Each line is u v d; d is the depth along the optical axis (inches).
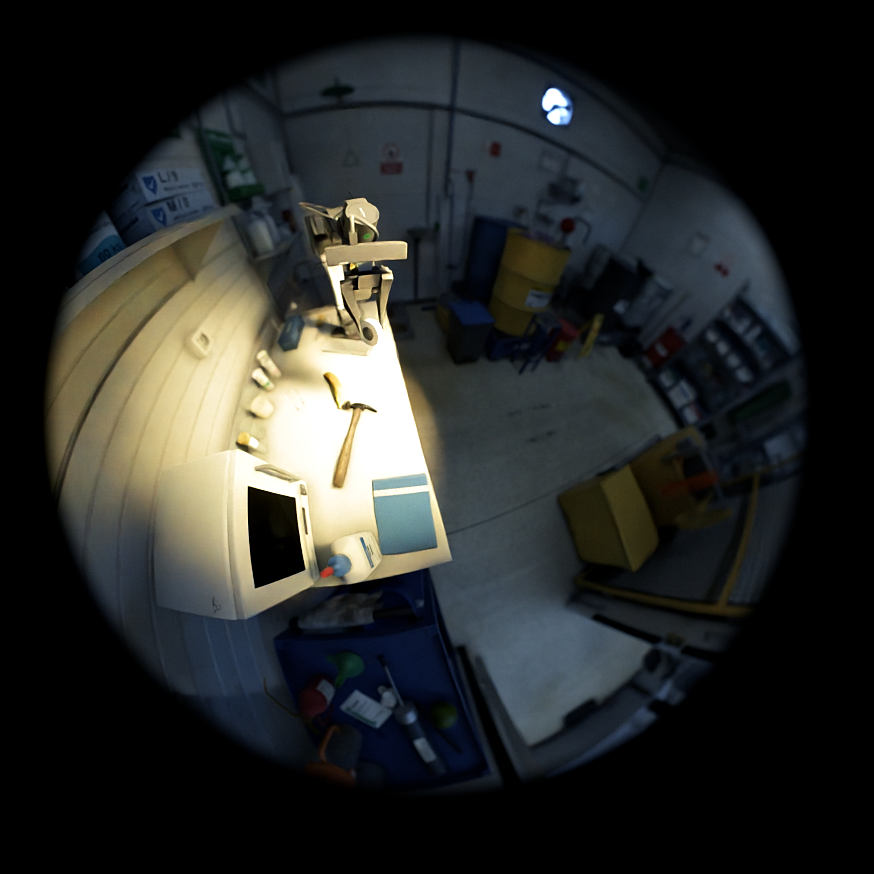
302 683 8.47
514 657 28.62
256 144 11.83
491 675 26.22
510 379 73.35
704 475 18.22
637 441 61.16
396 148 35.25
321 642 11.64
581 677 21.45
